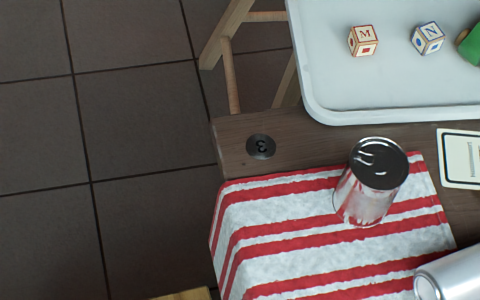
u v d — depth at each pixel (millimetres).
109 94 2120
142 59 2182
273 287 1110
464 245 1176
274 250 1137
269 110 1250
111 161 2030
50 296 1853
